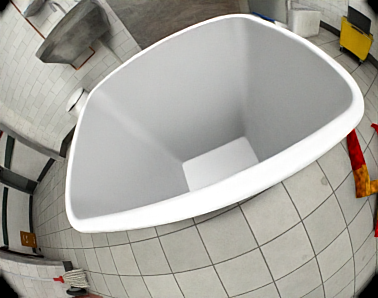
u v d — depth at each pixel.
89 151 0.205
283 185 0.448
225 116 0.452
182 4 0.435
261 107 0.320
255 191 0.069
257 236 0.405
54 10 0.248
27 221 1.231
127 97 0.297
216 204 0.073
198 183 0.585
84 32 0.469
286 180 0.450
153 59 0.241
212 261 0.417
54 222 0.917
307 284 0.193
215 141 0.571
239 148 0.581
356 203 0.239
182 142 0.514
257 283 0.303
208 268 0.407
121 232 0.609
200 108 0.394
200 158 0.631
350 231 0.202
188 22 0.529
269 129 0.326
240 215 0.467
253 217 0.445
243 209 0.473
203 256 0.439
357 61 0.388
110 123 0.293
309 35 0.674
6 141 0.683
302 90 0.147
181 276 0.419
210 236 0.471
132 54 0.969
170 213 0.080
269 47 0.167
